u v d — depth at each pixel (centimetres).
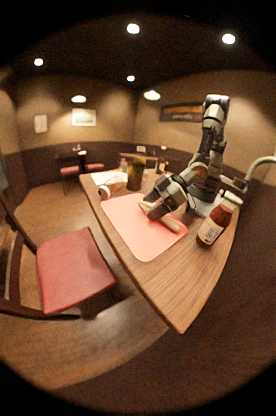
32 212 121.1
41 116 112.9
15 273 17.4
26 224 99.5
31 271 58.9
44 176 198.5
